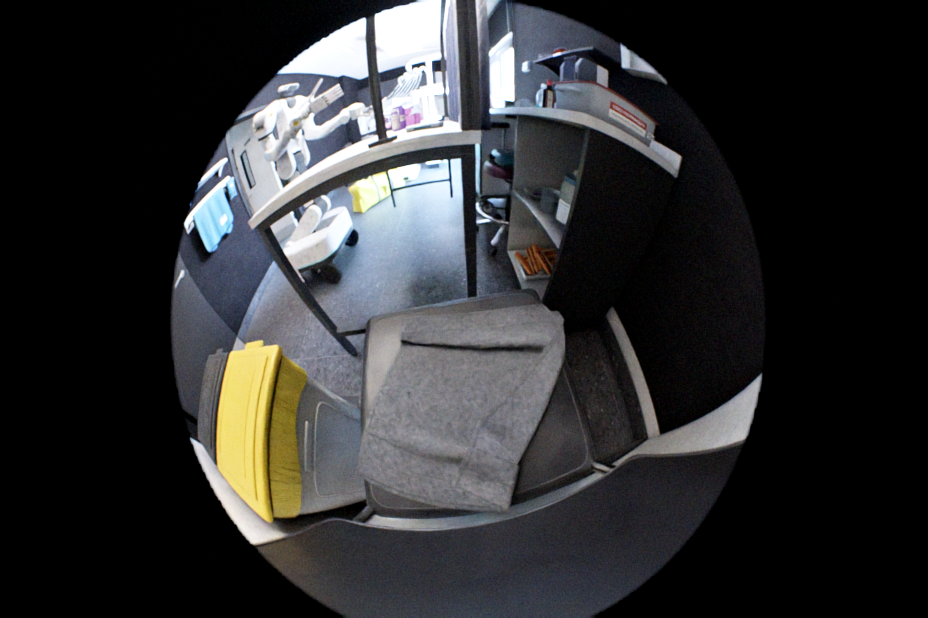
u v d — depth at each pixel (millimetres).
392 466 269
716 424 138
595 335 955
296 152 610
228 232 643
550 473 258
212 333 509
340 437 415
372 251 1435
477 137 302
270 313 1155
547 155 698
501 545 96
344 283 1251
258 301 1249
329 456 341
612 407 734
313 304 610
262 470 128
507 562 72
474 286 668
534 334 394
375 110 228
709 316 269
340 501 305
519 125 586
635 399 657
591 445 276
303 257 995
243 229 884
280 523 116
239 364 219
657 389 528
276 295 1277
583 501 122
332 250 1084
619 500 91
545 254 1019
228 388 182
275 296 1271
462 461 262
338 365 907
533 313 430
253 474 110
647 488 79
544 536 93
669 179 283
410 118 2402
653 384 556
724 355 194
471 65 167
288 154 527
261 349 249
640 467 118
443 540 114
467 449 266
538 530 104
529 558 71
